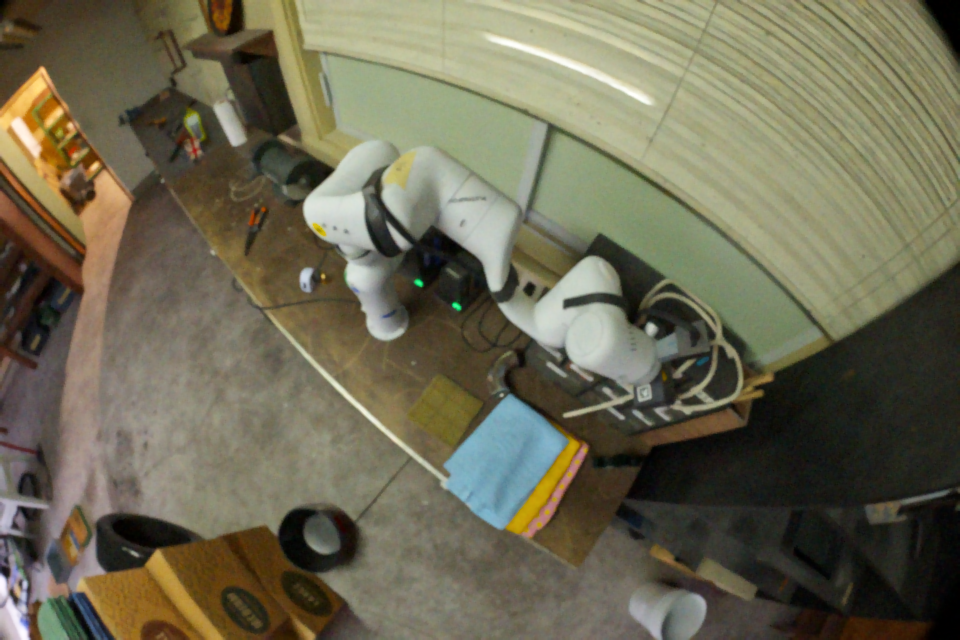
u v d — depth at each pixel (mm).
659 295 544
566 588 1343
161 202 2398
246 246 1040
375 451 1632
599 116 486
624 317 363
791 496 302
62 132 1820
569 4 346
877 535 189
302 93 911
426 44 561
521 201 857
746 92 280
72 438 1348
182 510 1345
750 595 819
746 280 577
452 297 947
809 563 439
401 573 1363
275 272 1014
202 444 1542
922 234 147
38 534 826
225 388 1705
